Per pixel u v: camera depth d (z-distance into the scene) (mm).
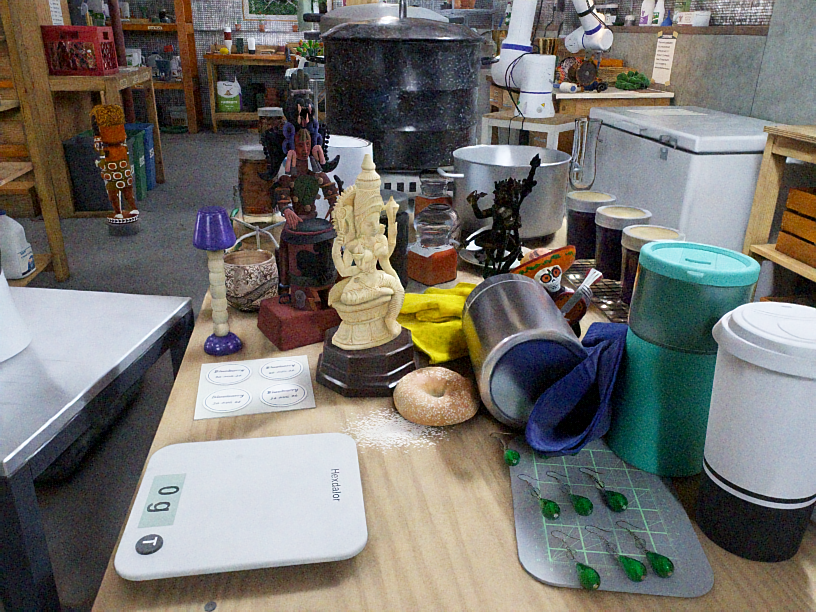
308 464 552
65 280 3395
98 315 861
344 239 654
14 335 760
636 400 561
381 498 541
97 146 3902
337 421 645
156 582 459
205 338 811
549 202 1140
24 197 4401
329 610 438
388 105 1299
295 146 754
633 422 567
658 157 2692
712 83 3369
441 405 629
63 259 3380
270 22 8340
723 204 2529
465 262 1085
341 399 683
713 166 2466
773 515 466
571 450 513
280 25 8369
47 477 1897
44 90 4158
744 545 483
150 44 8107
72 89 4176
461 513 526
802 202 2253
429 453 599
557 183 1138
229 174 5826
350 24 1320
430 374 678
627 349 570
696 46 3495
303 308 795
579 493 546
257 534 476
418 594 451
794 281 2699
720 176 2485
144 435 2140
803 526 477
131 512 497
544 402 572
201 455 562
